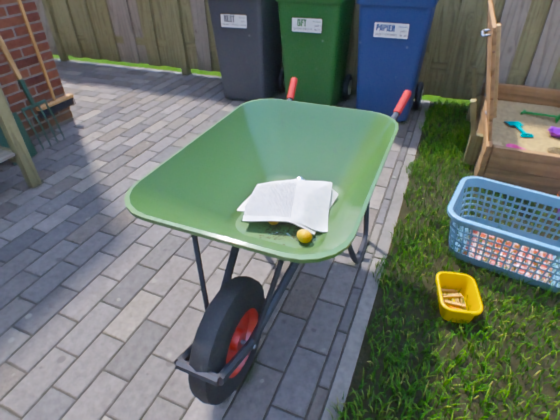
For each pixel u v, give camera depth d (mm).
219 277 1573
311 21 2568
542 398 1101
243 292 1049
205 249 1719
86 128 2830
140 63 4035
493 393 1142
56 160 2437
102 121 2929
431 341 1306
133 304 1467
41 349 1312
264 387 1187
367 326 1363
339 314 1408
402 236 1756
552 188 1928
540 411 1104
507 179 1995
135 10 3719
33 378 1225
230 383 1081
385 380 1197
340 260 1638
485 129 2112
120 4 3727
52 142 2651
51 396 1175
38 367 1257
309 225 1253
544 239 1660
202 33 3548
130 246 1745
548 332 1321
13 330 1378
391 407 1128
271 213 1282
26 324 1399
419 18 2311
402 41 2427
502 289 1485
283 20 2647
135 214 931
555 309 1360
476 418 1095
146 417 1119
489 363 1233
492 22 1752
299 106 1513
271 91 3207
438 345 1293
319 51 2679
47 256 1699
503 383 1177
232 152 1401
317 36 2621
